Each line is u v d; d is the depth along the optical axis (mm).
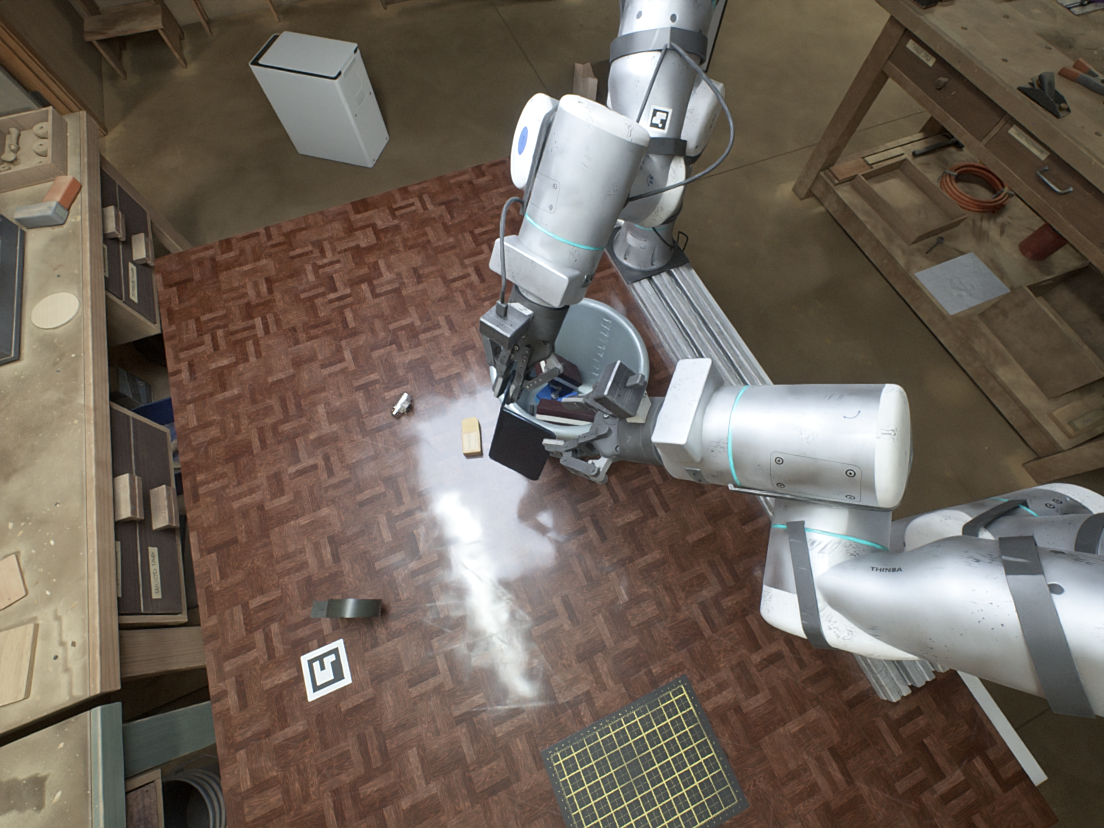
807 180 2332
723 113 2686
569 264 498
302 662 863
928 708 851
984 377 1895
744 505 994
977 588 324
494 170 1383
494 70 2809
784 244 2299
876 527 406
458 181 1362
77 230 1158
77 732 746
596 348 968
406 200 1329
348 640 879
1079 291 1853
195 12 2912
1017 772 814
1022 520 493
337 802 782
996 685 1550
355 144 2335
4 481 905
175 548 1085
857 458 336
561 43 2928
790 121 2667
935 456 1869
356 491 993
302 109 2223
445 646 878
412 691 848
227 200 2355
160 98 2657
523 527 968
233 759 803
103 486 925
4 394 978
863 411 340
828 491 363
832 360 2039
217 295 1188
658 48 506
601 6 3099
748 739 827
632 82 529
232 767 799
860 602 373
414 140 2553
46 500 892
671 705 844
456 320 1170
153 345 1671
